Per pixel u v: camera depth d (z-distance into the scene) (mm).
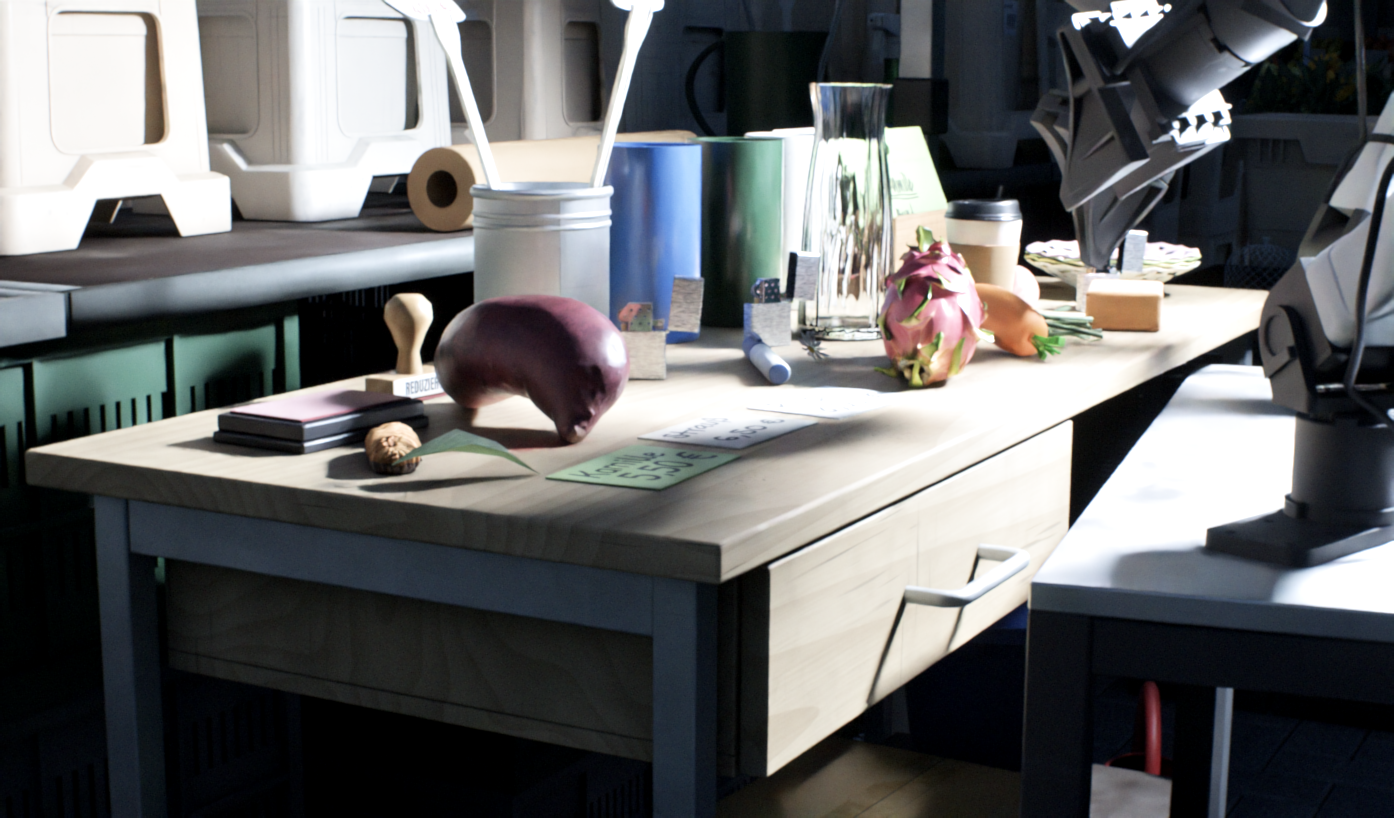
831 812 1771
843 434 1259
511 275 1476
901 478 1171
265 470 1136
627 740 1085
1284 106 5171
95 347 1527
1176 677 1068
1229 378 1777
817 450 1207
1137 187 1388
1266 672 1052
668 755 1040
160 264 1654
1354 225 1581
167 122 1883
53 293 1441
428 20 1516
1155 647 1070
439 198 1964
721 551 978
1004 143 3112
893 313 1449
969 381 1467
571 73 2485
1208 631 1059
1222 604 1053
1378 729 3197
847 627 1126
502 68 2401
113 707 1222
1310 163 3564
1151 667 1072
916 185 2109
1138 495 1299
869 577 1147
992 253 1709
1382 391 1210
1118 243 1560
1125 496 1296
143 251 1761
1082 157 1335
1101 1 1506
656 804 1048
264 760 1759
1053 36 3533
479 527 1040
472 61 2441
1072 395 1440
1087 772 1106
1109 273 1866
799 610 1068
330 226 2019
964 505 1272
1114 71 1292
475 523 1041
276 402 1242
